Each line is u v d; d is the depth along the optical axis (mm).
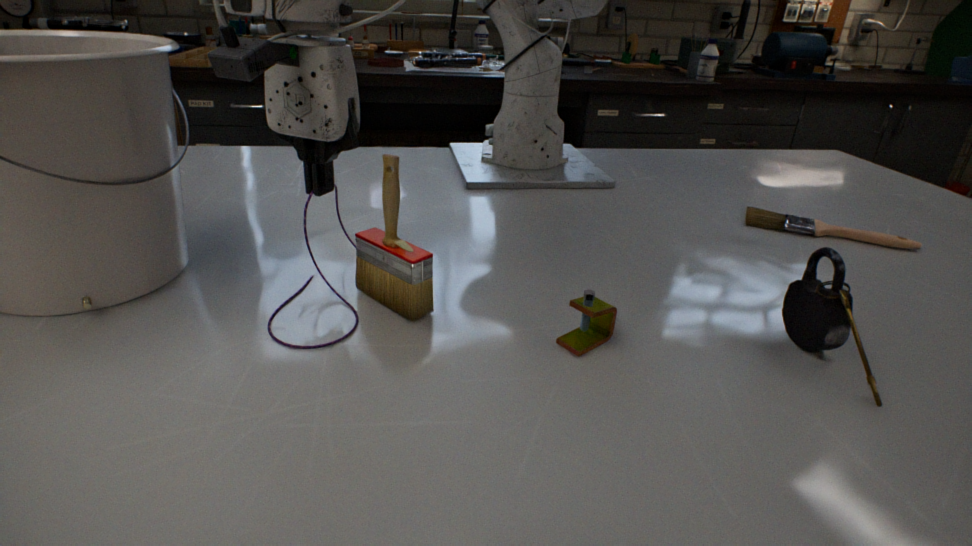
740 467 446
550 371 548
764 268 786
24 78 485
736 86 2106
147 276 635
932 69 2741
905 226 968
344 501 398
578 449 455
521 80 1066
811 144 2287
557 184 1062
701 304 684
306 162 650
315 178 653
